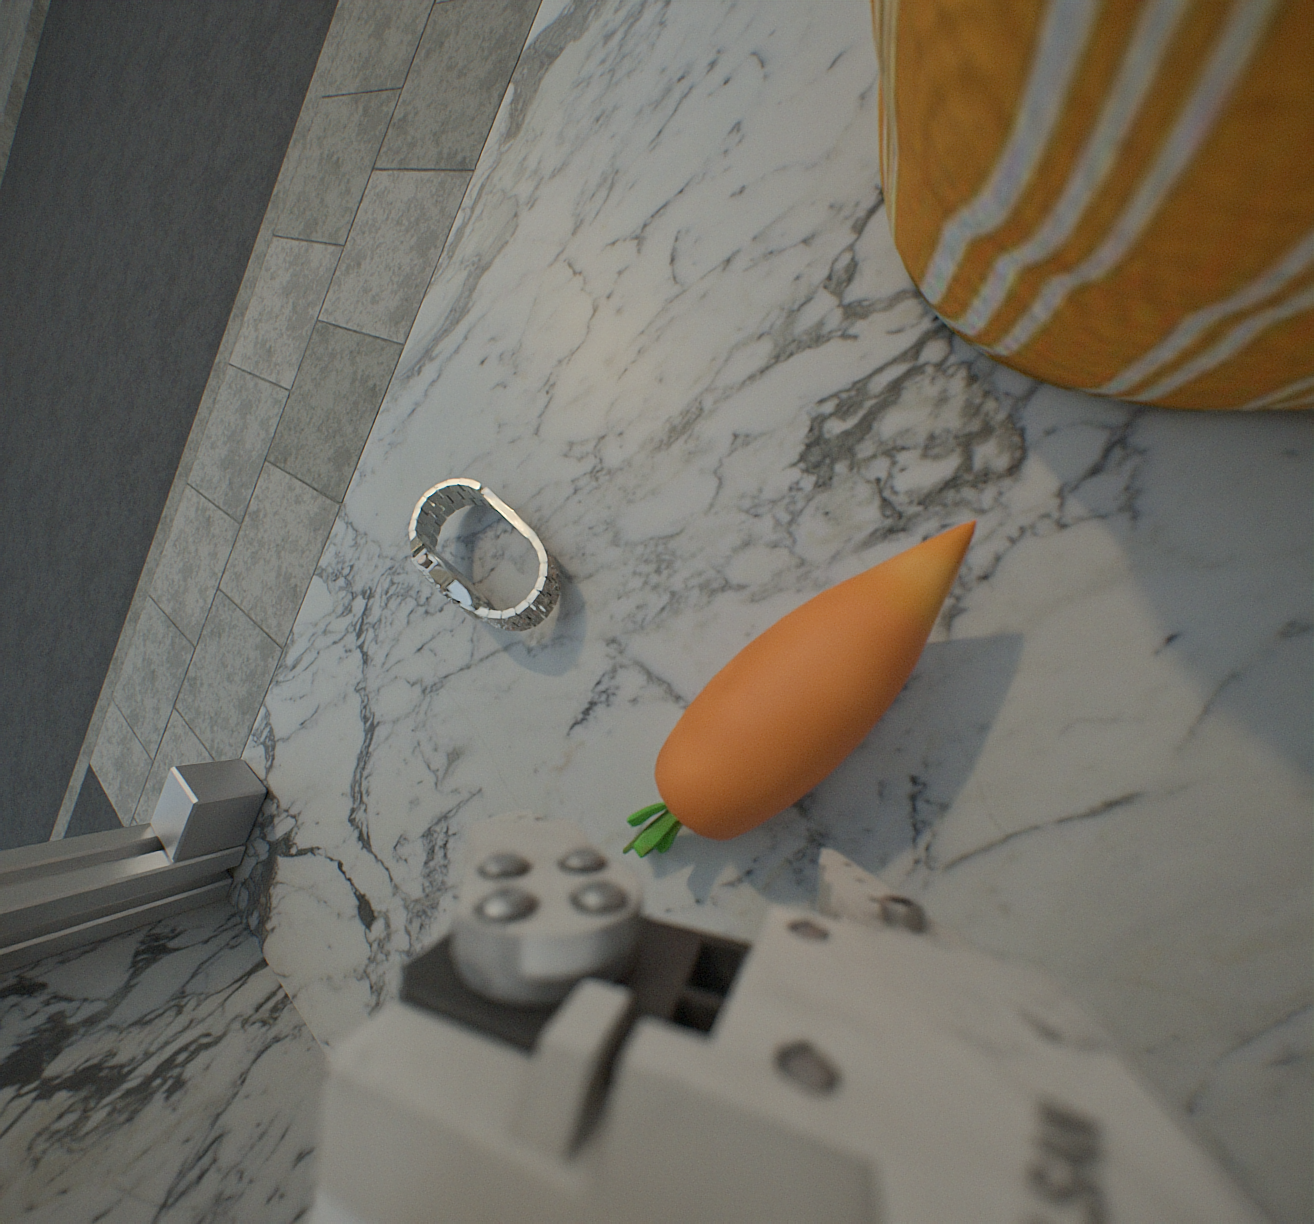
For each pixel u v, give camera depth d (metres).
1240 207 0.070
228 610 1.957
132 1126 0.187
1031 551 0.131
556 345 0.213
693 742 0.131
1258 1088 0.105
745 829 0.132
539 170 0.227
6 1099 0.179
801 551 0.158
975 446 0.139
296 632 0.281
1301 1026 0.103
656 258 0.193
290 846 0.266
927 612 0.112
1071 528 0.128
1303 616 0.108
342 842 0.247
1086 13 0.066
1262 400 0.103
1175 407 0.118
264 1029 0.236
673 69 0.198
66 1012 0.209
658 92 0.200
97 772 2.380
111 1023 0.212
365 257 1.747
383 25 1.830
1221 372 0.098
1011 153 0.085
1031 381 0.134
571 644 0.195
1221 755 0.112
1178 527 0.119
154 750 2.132
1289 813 0.106
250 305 2.105
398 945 0.223
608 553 0.191
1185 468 0.119
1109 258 0.086
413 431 0.251
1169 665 0.117
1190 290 0.084
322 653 0.268
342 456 1.700
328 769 0.257
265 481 1.918
